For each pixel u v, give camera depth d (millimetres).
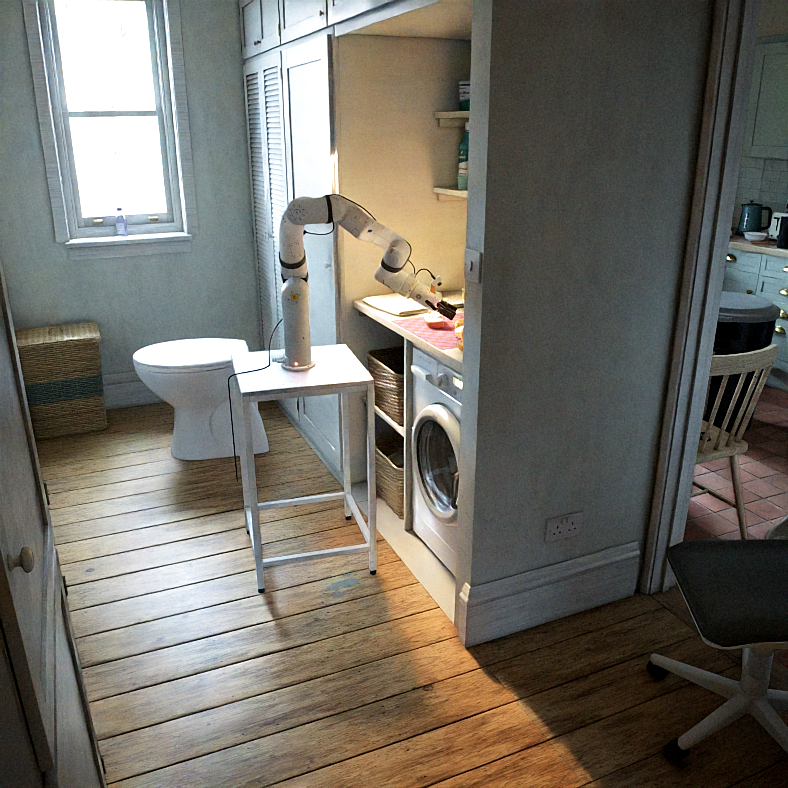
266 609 2583
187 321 4482
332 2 2713
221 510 3260
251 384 2464
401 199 3134
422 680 2245
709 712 2101
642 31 1940
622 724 2065
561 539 2437
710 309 2293
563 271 2089
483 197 1922
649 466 2497
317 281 3408
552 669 2286
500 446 2202
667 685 2210
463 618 2363
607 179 2048
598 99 1953
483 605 2355
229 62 4101
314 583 2732
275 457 3786
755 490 3410
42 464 3710
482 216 1941
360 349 3286
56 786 959
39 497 1412
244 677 2258
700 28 2012
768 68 4656
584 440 2334
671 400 2390
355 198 3050
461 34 2847
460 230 3296
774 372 4755
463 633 2380
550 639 2422
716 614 1791
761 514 3194
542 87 1875
